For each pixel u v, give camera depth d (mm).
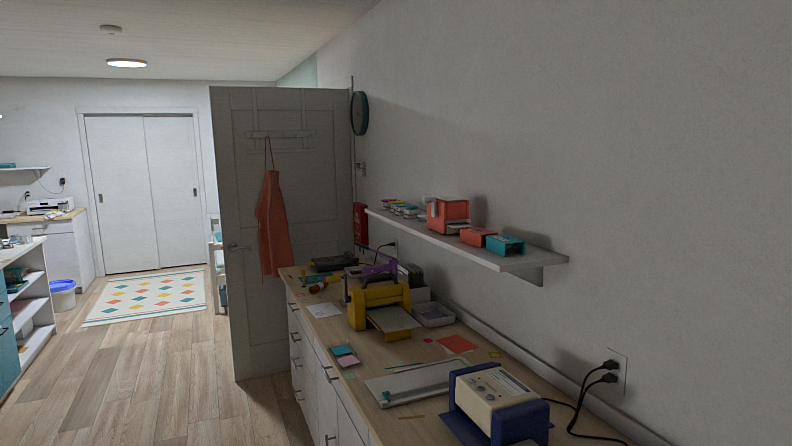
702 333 1039
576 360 1419
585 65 1286
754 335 937
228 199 3073
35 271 4015
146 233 6043
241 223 3141
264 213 3143
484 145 1782
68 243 5109
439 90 2075
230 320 3209
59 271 5121
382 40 2646
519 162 1594
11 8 2586
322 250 3406
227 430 2757
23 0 2446
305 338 2426
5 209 5418
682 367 1092
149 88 5762
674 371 1112
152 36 3380
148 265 6116
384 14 2585
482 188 1821
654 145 1110
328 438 1937
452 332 1915
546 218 1491
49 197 5562
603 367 1254
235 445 2620
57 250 5080
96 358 3694
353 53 3146
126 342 3980
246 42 3666
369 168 3046
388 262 2808
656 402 1167
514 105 1592
